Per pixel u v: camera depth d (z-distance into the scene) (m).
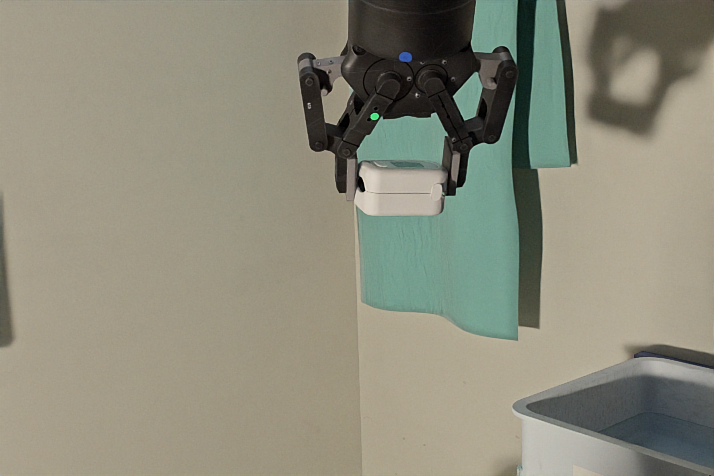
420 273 1.131
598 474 0.702
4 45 0.990
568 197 1.030
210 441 1.214
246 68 1.195
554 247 1.054
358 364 1.375
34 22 1.009
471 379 1.188
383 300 1.169
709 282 0.906
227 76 1.177
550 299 1.068
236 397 1.235
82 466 1.098
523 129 1.032
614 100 0.967
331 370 1.341
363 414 1.382
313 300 1.306
